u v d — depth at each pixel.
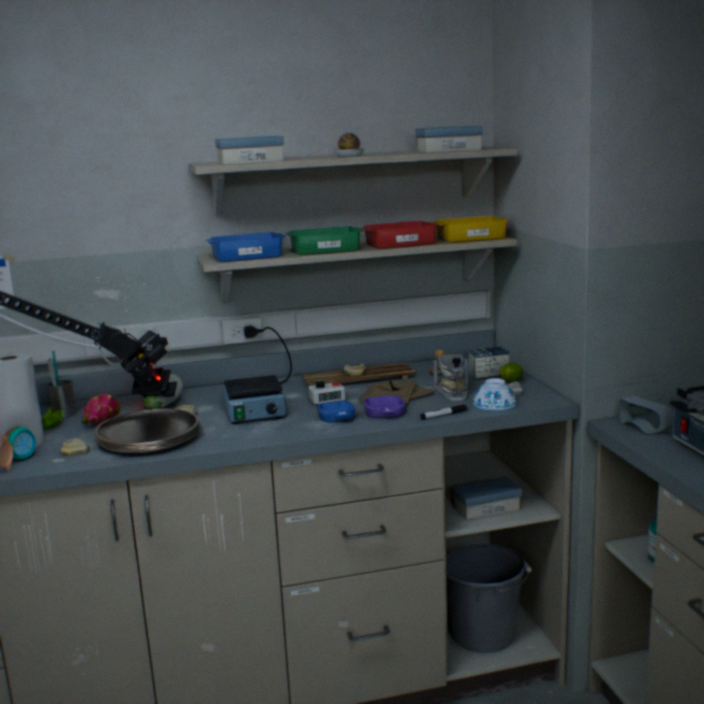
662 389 2.373
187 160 2.498
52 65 2.348
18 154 2.383
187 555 2.179
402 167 2.657
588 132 2.139
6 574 2.077
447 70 2.617
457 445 2.924
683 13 2.119
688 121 2.194
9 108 2.348
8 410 2.150
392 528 2.302
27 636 2.128
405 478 2.275
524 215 2.548
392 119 2.613
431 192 2.699
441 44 2.593
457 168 2.701
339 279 2.696
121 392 2.597
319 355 2.720
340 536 2.271
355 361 2.754
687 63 2.154
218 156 2.414
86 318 2.538
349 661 2.373
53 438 2.264
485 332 2.840
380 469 2.212
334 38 2.513
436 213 2.720
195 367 2.633
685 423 2.084
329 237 2.441
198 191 2.527
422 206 2.703
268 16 2.454
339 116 2.573
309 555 2.262
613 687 2.408
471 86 2.647
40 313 2.208
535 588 2.699
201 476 2.136
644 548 2.376
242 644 2.279
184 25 2.405
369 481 2.252
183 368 2.625
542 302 2.494
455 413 2.316
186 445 2.176
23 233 2.437
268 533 2.218
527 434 2.638
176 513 2.144
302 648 2.326
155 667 2.234
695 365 2.381
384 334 2.777
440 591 2.388
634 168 2.189
